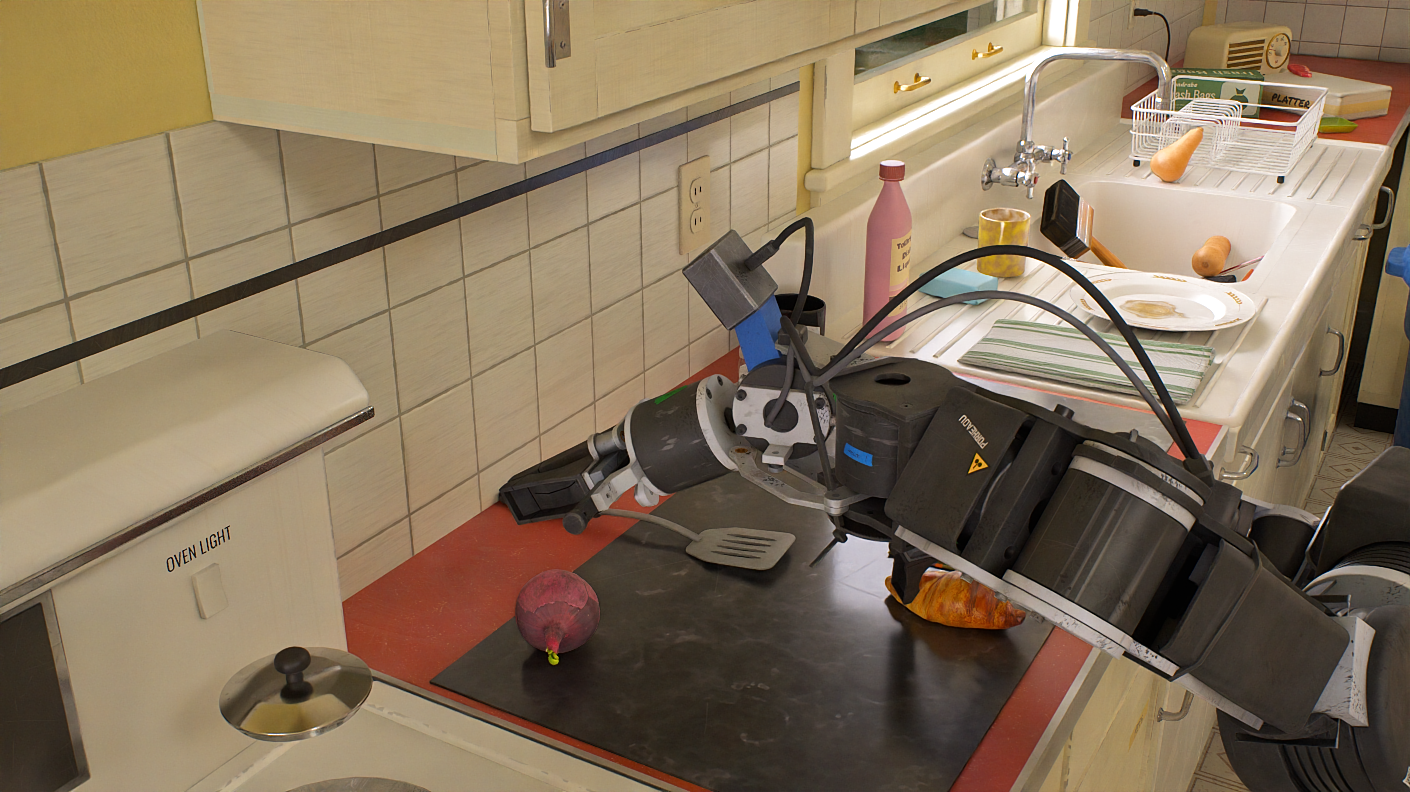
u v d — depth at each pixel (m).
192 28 1.054
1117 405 1.730
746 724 1.133
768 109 1.870
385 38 0.966
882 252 1.892
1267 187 2.715
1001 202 2.605
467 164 1.351
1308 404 2.796
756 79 1.211
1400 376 3.675
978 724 1.131
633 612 1.291
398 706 1.157
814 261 1.931
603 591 1.326
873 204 2.079
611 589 1.329
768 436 0.757
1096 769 1.477
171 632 1.020
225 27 1.043
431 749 1.118
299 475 1.104
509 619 1.286
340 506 1.288
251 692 0.901
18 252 0.956
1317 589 0.759
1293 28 4.069
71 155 0.979
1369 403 3.739
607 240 1.591
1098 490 0.586
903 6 1.409
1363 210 2.616
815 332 0.775
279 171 1.146
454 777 1.086
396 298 1.300
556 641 1.173
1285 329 1.962
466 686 1.185
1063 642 1.245
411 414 1.351
